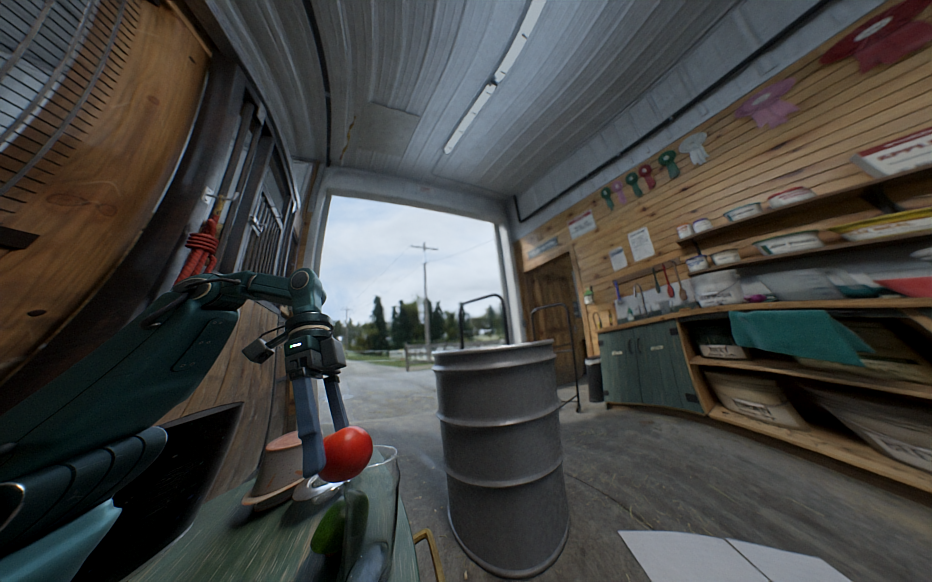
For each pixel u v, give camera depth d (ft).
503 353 3.016
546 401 3.023
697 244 6.201
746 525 2.865
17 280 1.791
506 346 3.012
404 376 27.280
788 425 4.355
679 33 6.419
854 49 5.038
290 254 7.540
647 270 7.682
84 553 0.864
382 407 10.976
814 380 4.796
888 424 3.844
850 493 3.605
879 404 3.831
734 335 4.277
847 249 4.513
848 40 5.089
